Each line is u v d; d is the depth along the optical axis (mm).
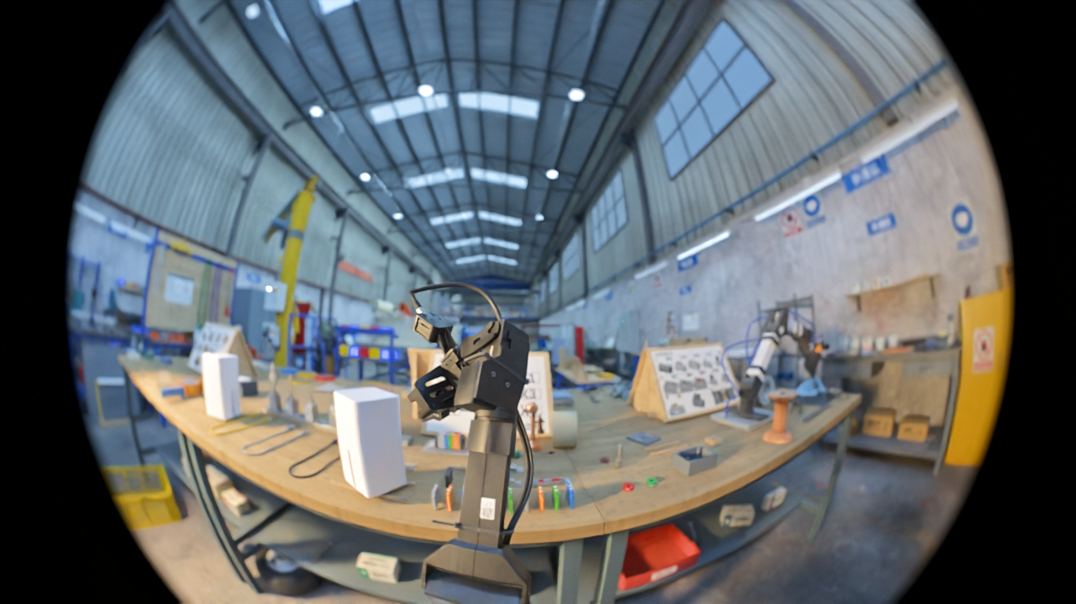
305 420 614
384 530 307
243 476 274
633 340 6070
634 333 6102
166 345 702
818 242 1787
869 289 1125
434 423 797
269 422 523
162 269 789
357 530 680
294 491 286
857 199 1208
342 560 470
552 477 551
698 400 935
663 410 905
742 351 2584
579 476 552
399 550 645
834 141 1242
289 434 507
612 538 382
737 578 472
